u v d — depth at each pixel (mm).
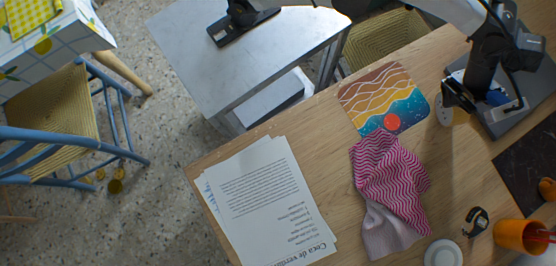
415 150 707
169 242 1363
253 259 651
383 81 745
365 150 691
